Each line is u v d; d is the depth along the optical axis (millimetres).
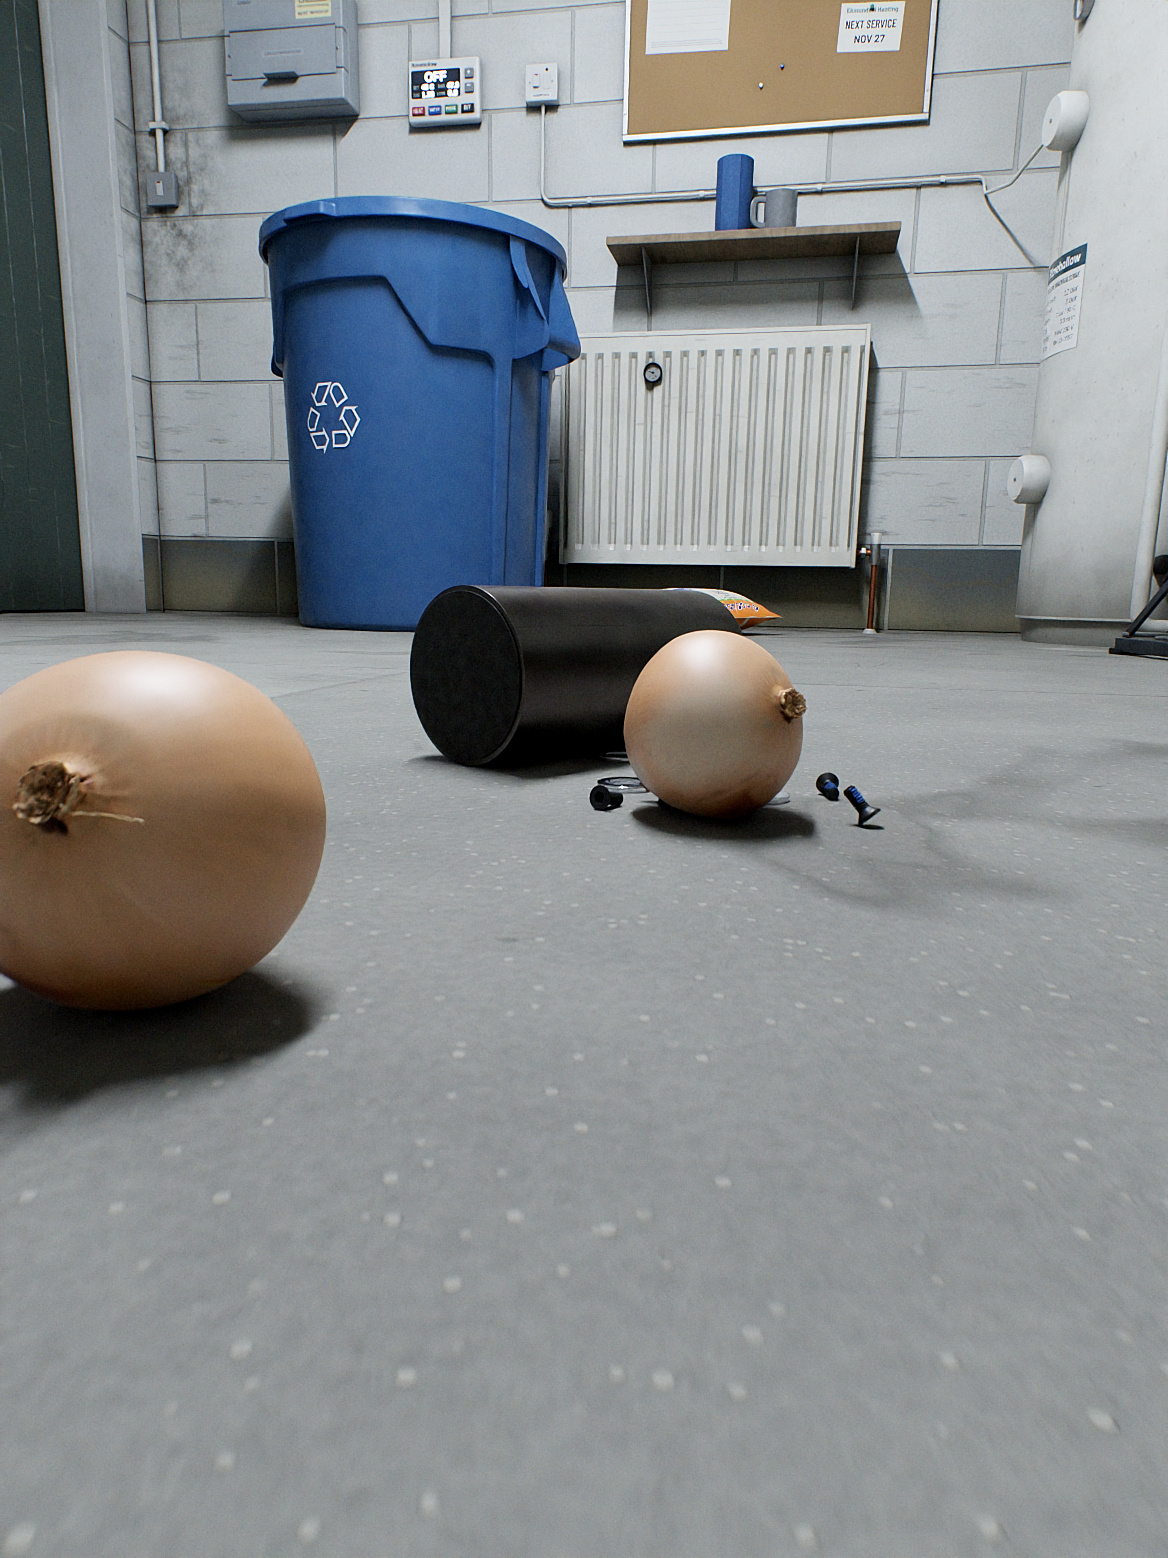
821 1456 122
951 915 328
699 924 314
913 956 290
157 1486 117
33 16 2882
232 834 222
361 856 385
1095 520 2196
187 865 216
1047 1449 124
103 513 3126
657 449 2789
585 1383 132
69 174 2969
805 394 2701
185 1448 122
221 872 221
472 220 2122
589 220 2821
